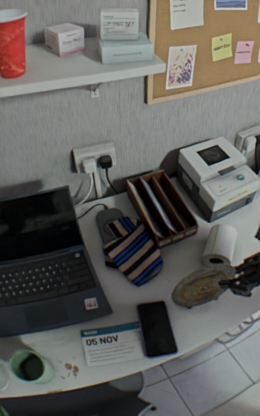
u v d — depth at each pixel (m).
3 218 0.539
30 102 0.654
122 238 0.655
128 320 0.457
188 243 0.685
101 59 0.528
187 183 0.853
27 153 0.697
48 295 0.481
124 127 0.811
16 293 0.464
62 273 0.549
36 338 0.371
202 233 0.719
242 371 0.629
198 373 0.643
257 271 0.446
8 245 0.542
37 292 0.482
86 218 0.750
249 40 0.899
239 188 0.749
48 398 0.320
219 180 0.782
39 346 0.353
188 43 0.791
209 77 0.875
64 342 0.378
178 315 0.475
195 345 0.395
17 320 0.394
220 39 0.835
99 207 0.797
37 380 0.236
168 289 0.546
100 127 0.773
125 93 0.770
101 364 0.338
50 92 0.670
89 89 0.716
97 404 0.328
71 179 0.794
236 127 1.056
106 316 0.462
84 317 0.441
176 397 0.531
